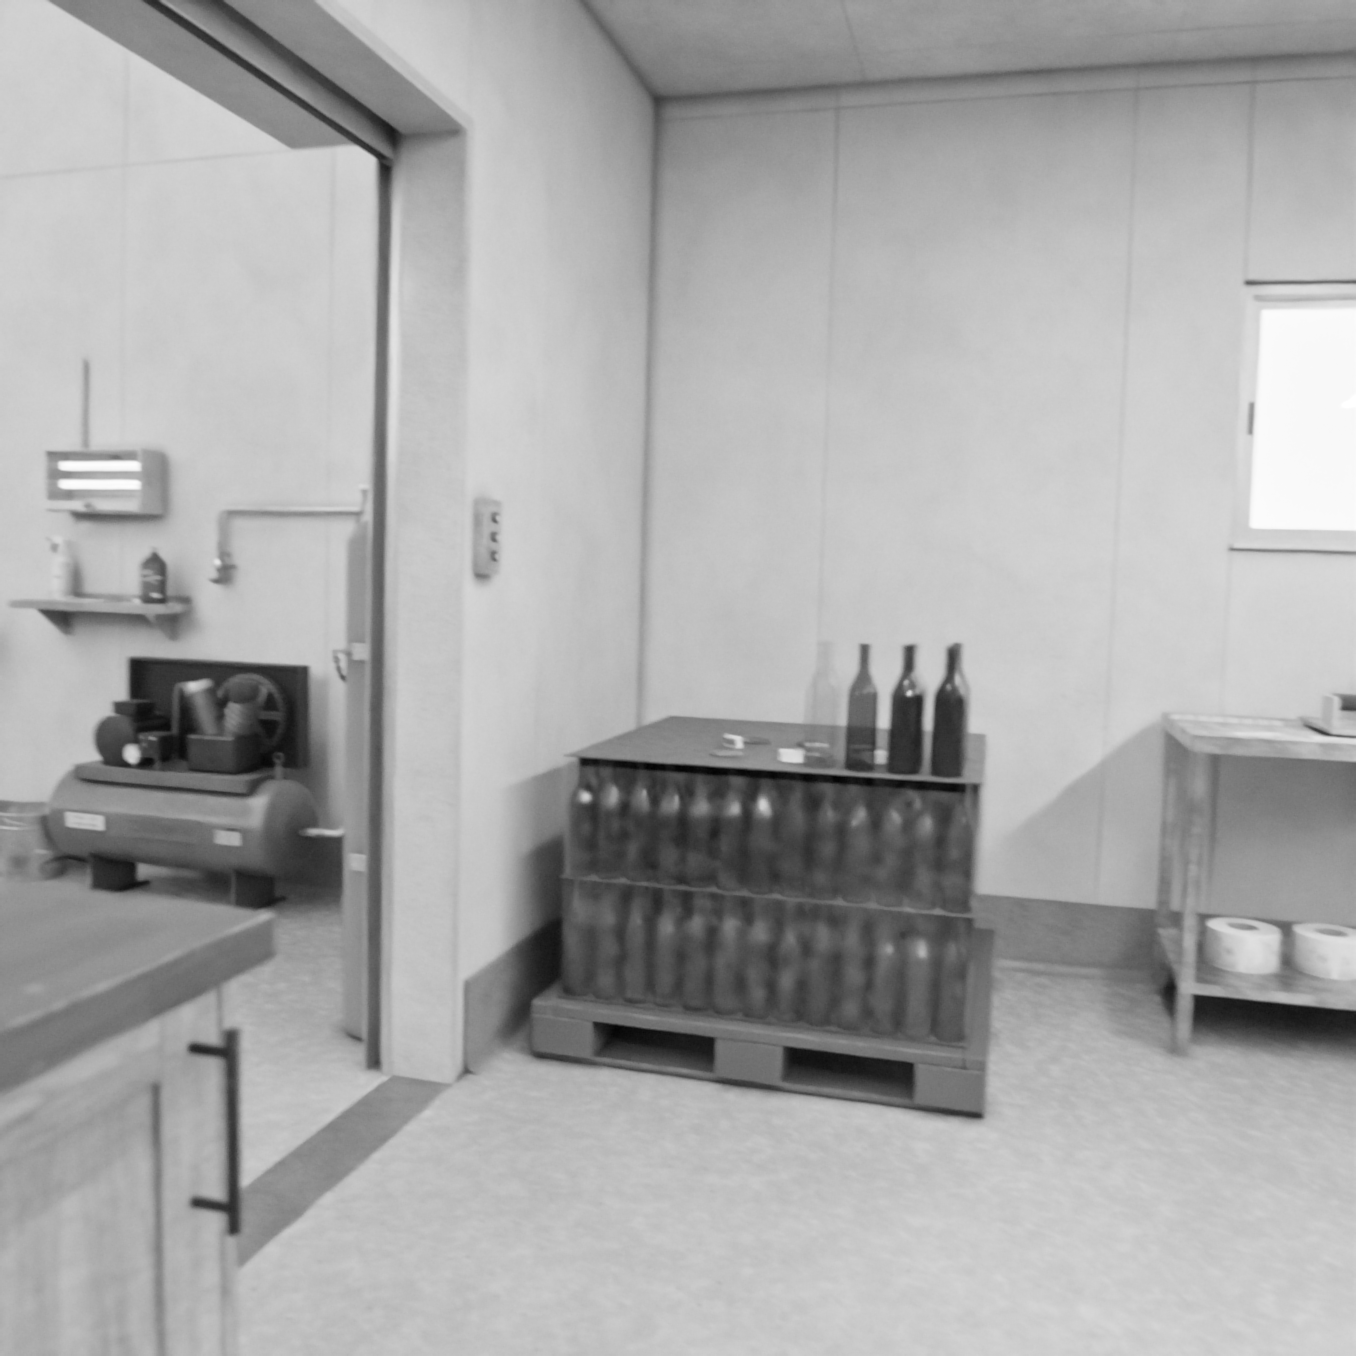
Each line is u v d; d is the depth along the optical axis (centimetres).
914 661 398.5
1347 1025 347.5
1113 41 353.5
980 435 388.5
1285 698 369.0
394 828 290.4
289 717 449.2
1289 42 348.4
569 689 357.6
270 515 459.5
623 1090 290.5
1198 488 372.0
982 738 365.9
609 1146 261.0
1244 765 373.3
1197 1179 252.3
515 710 319.3
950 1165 256.5
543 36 314.3
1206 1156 263.0
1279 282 366.4
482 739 300.1
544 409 328.6
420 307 280.3
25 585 492.4
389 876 291.6
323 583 455.1
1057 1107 287.3
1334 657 364.6
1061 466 382.4
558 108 326.9
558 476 340.8
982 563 390.8
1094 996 368.8
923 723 398.9
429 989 290.6
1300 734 321.1
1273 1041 333.7
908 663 399.0
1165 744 379.2
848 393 398.8
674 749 320.8
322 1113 272.1
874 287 394.5
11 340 487.1
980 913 396.9
